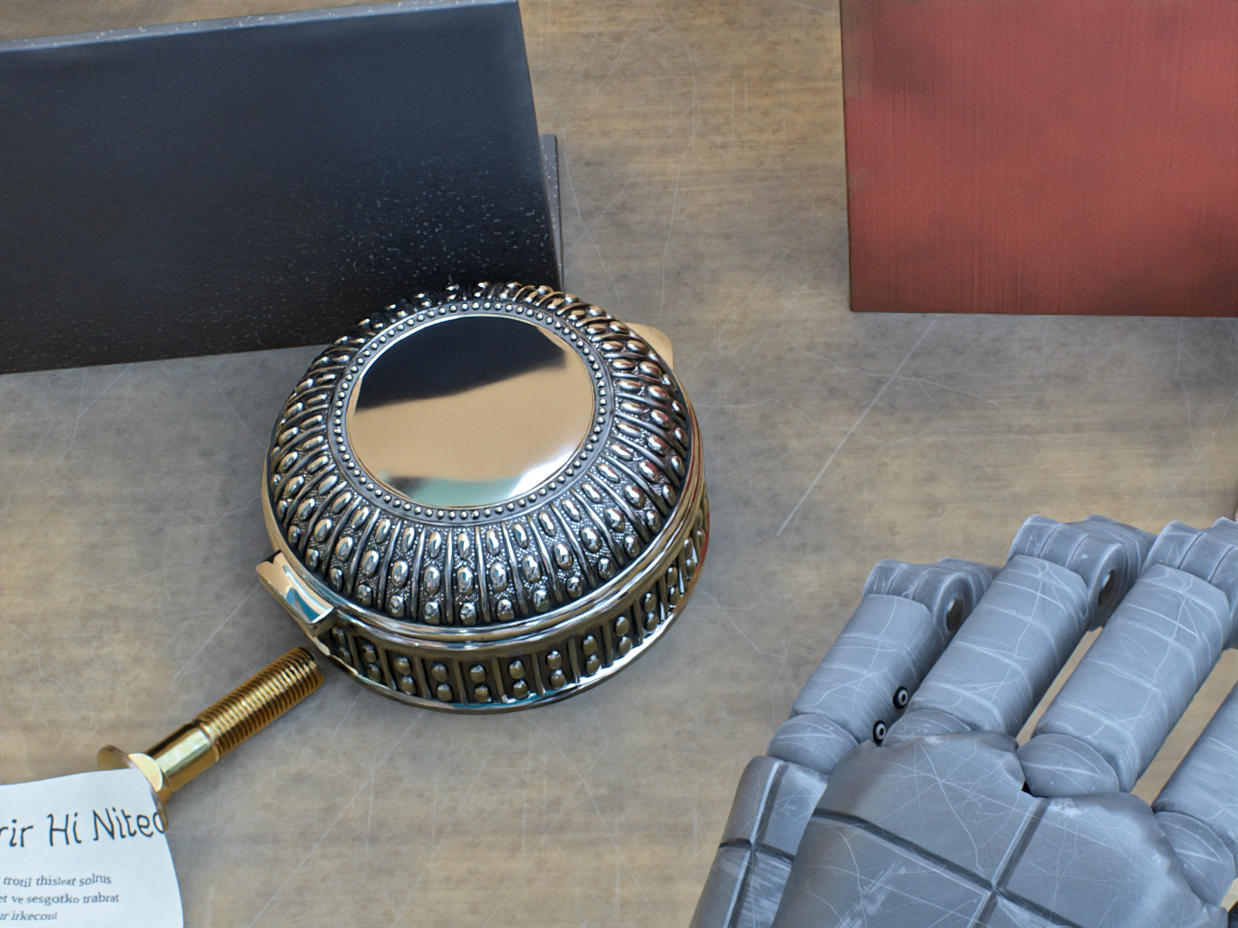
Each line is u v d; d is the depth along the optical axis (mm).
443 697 665
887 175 692
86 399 736
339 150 685
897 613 479
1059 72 660
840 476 702
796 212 754
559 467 651
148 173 688
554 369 668
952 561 507
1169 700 455
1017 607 470
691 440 672
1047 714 452
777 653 673
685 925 632
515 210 704
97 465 723
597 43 797
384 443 659
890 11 650
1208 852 437
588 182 766
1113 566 481
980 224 702
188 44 657
